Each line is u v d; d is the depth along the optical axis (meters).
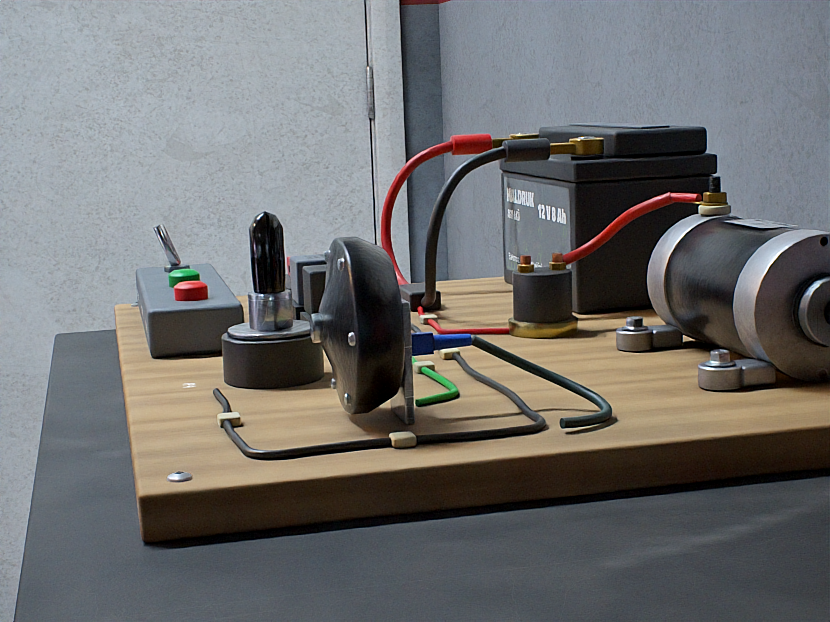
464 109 2.322
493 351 0.566
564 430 0.531
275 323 0.637
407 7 2.426
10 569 2.418
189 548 0.466
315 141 2.427
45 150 2.325
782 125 1.261
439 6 2.433
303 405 0.592
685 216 0.800
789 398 0.569
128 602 0.418
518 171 0.883
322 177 2.439
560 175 0.803
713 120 1.399
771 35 1.269
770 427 0.524
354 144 2.443
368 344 0.519
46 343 2.373
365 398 0.533
